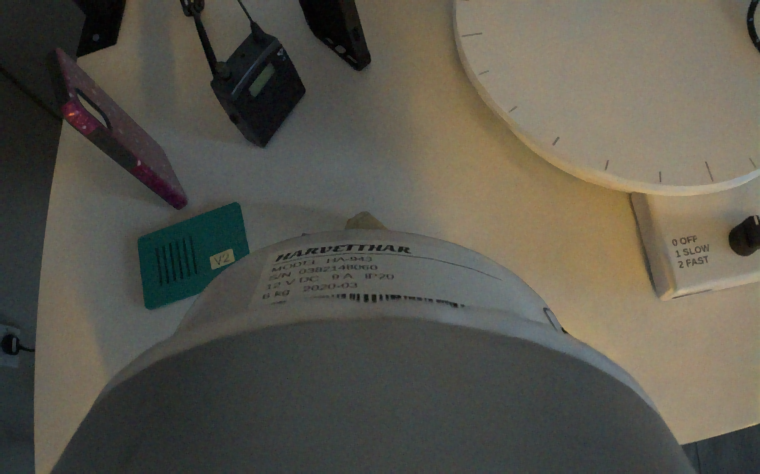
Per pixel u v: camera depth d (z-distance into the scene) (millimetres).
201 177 424
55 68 285
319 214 397
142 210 422
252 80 362
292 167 415
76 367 382
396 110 419
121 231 418
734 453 913
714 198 320
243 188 415
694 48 343
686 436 305
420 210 387
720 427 303
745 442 917
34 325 1037
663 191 314
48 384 380
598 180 327
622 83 340
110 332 388
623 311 341
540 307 84
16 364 918
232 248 391
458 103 414
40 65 1026
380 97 426
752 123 317
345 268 75
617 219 363
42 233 1116
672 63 341
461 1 383
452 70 426
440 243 91
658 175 314
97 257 414
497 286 80
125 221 421
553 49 357
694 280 305
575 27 362
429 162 399
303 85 423
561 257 360
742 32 343
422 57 434
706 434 303
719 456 918
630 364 328
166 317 386
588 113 336
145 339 382
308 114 430
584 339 339
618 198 369
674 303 337
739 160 309
